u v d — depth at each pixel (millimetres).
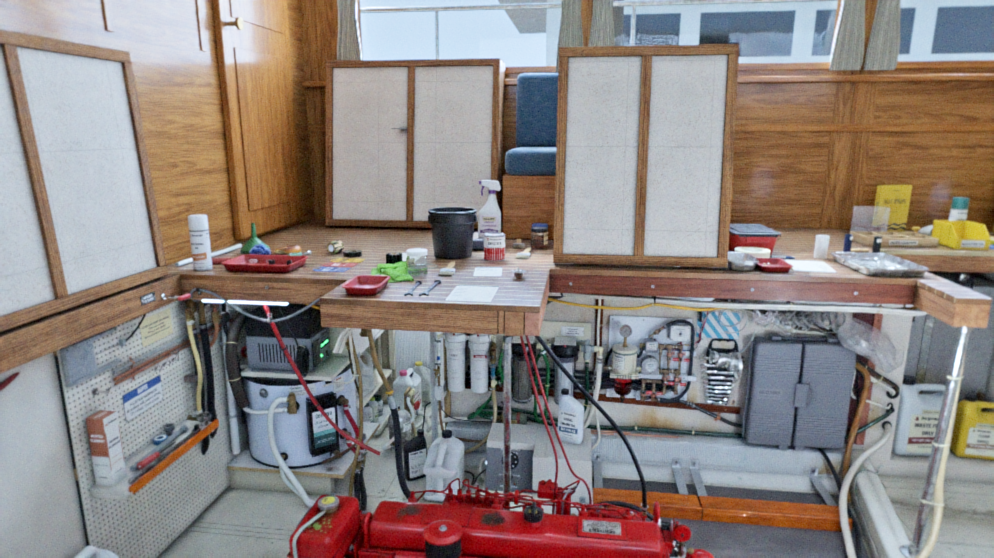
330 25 3446
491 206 2880
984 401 3143
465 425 3141
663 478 2948
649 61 2292
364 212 3341
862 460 2778
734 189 3349
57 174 1768
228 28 2706
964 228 2911
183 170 2489
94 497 2073
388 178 3310
